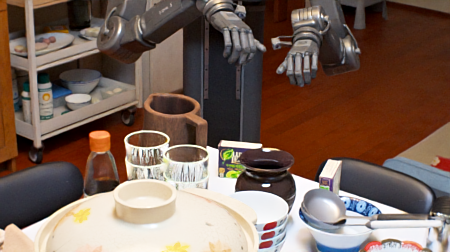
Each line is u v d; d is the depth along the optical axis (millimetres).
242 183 1523
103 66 4135
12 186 1769
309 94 4269
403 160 2414
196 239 1092
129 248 1065
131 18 2030
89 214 1140
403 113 4053
